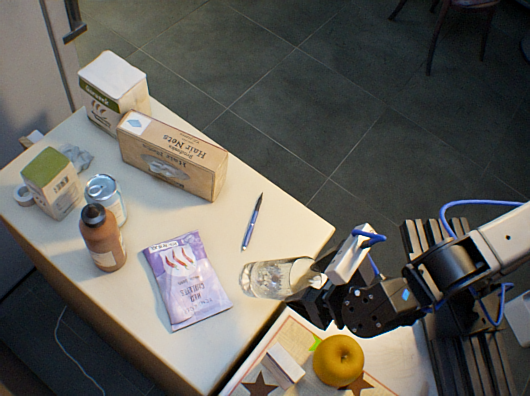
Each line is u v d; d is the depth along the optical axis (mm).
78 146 1003
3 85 1113
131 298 856
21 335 1642
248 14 2695
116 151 1011
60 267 865
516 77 2785
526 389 1805
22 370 1384
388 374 929
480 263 575
